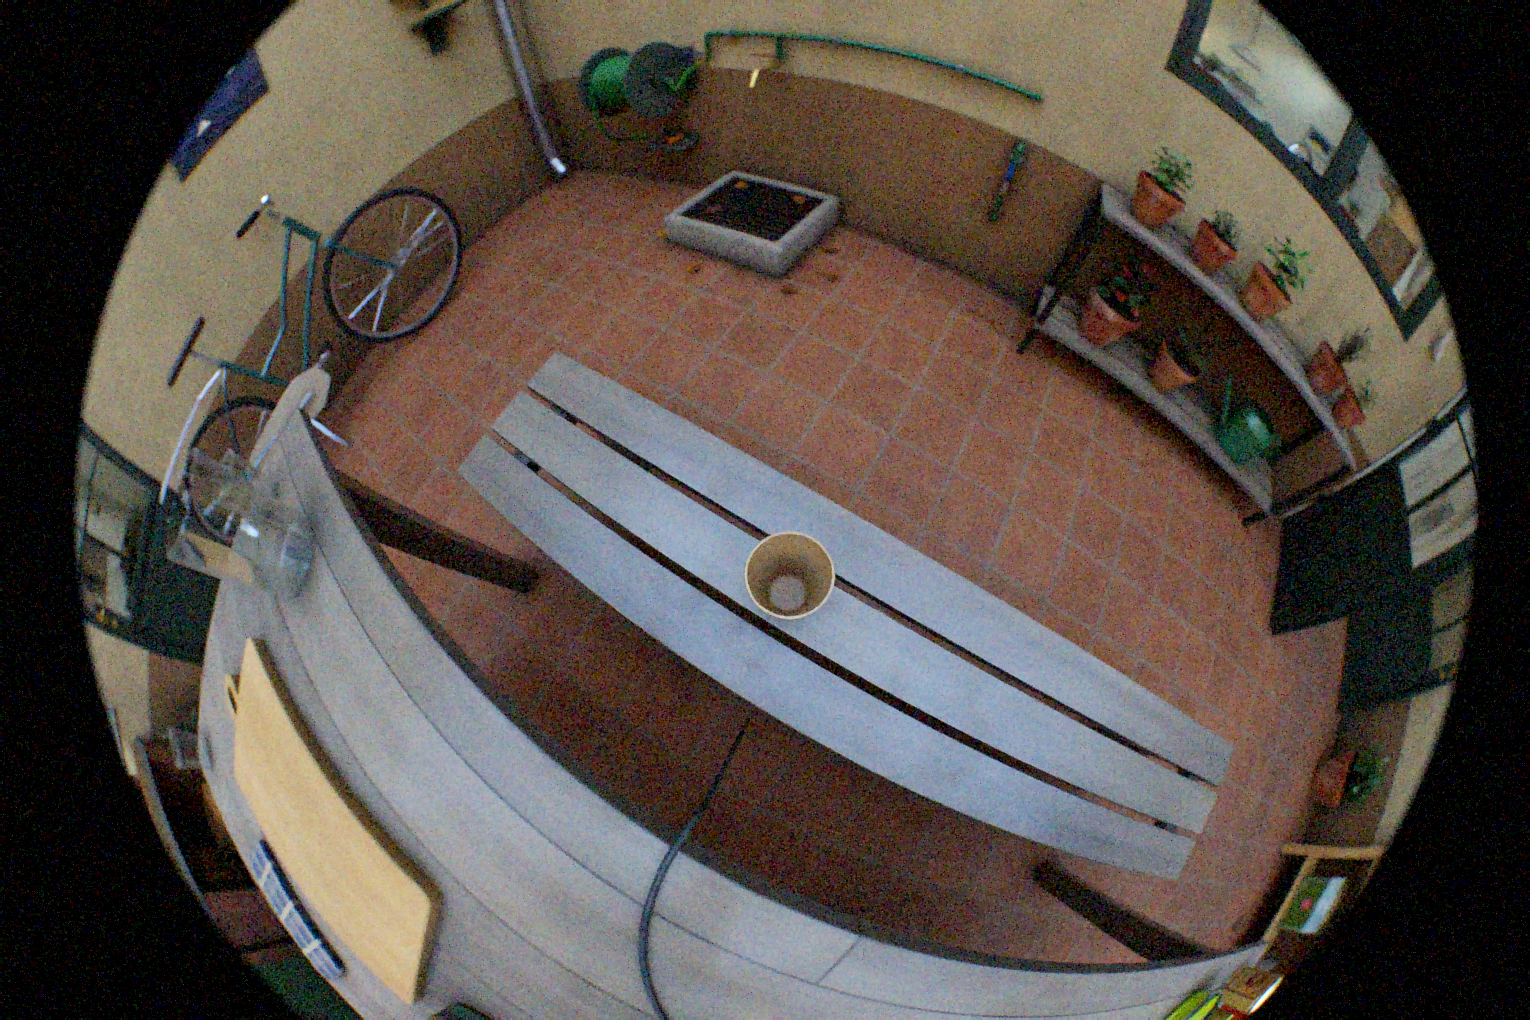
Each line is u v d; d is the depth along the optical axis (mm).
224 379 542
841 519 599
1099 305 959
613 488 619
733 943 184
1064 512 1068
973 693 512
